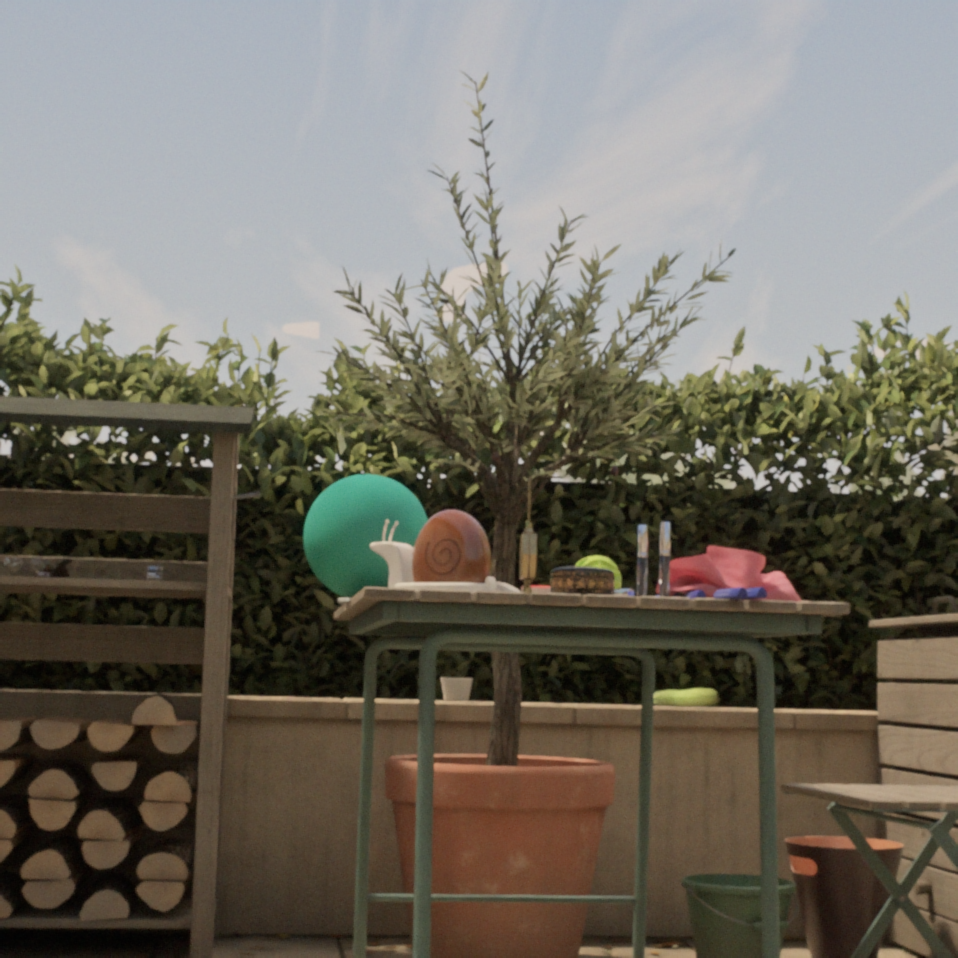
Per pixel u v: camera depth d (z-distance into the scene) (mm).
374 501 2309
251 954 3606
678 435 4587
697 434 4625
